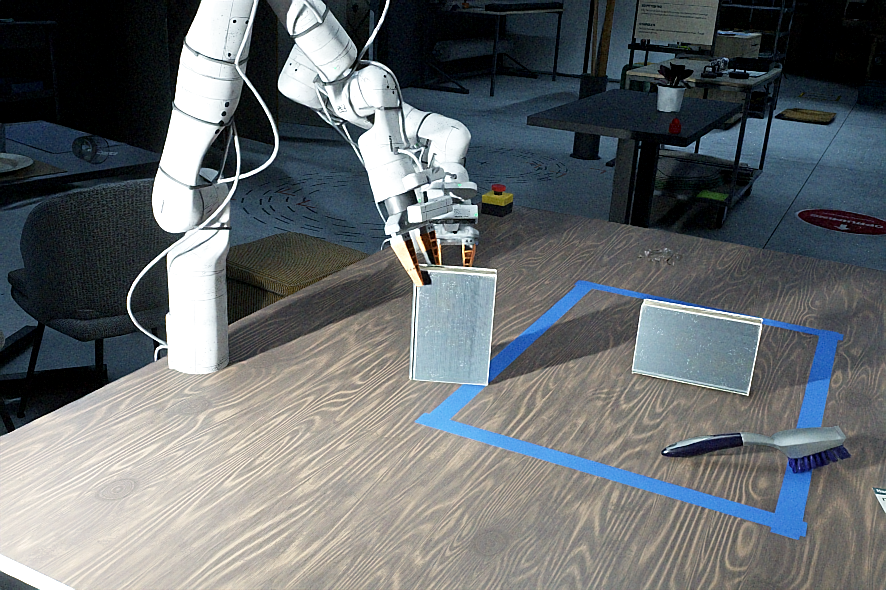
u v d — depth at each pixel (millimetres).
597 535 1110
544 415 1398
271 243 3204
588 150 6800
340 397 1416
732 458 1306
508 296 1890
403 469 1227
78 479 1160
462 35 10987
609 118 3916
